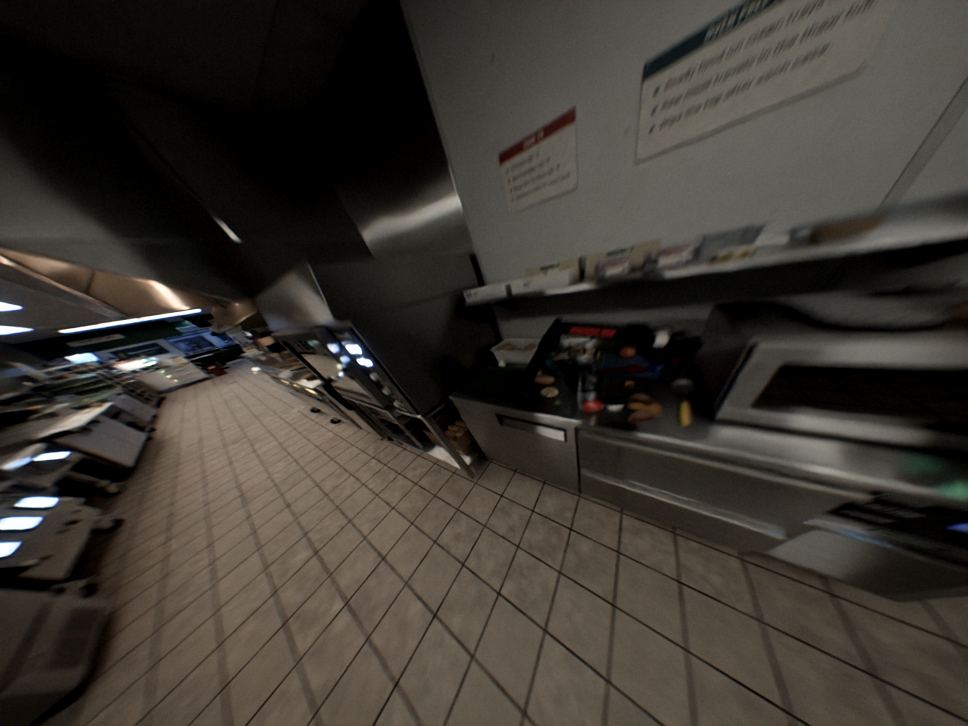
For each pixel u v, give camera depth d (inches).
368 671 30.54
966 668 22.37
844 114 19.56
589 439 27.58
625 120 25.51
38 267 57.57
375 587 39.39
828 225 19.53
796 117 20.67
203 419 145.55
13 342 200.71
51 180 27.74
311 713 28.31
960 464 15.47
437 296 38.64
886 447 17.47
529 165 32.23
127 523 68.49
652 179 27.55
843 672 23.50
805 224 24.38
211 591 44.66
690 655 26.39
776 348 16.75
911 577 20.86
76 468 84.66
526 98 28.07
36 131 26.77
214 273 39.26
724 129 22.87
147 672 35.32
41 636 35.11
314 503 60.09
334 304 25.53
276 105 39.80
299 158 46.84
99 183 30.17
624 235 32.54
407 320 34.06
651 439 23.47
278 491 67.42
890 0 16.09
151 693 33.05
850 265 24.71
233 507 65.19
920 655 23.47
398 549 44.51
